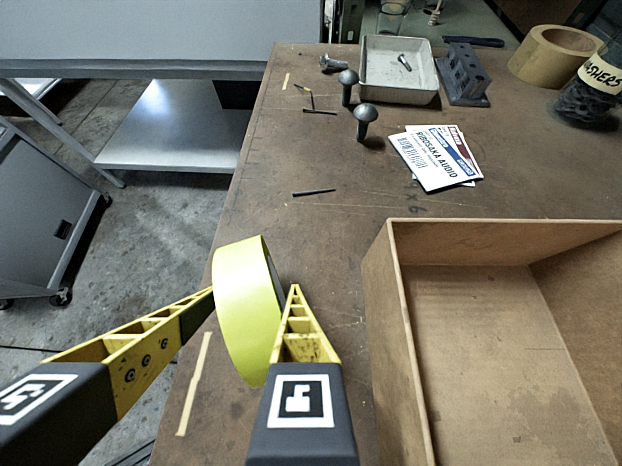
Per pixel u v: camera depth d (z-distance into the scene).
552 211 0.240
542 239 0.158
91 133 1.609
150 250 1.161
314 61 0.395
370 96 0.325
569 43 0.356
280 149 0.288
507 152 0.284
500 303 0.191
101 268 1.115
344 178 0.264
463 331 0.181
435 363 0.170
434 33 0.535
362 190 0.255
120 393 0.061
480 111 0.324
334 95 0.345
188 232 1.210
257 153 0.285
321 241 0.225
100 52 0.671
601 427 0.150
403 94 0.314
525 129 0.305
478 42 0.500
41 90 1.514
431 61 0.343
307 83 0.361
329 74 0.374
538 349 0.174
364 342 0.181
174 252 1.154
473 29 0.546
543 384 0.163
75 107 1.764
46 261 0.957
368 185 0.259
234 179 0.265
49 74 0.753
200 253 1.151
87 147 1.538
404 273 0.204
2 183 0.826
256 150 0.288
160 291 1.058
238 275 0.111
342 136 0.299
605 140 0.294
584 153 0.283
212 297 0.117
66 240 1.047
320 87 0.355
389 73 0.367
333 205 0.246
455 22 0.565
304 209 0.244
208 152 1.178
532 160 0.277
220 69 0.704
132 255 1.148
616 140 0.294
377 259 0.156
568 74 0.330
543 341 0.177
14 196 0.861
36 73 0.752
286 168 0.272
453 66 0.348
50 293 0.954
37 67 0.725
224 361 0.175
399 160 0.278
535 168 0.270
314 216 0.239
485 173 0.267
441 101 0.336
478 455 0.145
